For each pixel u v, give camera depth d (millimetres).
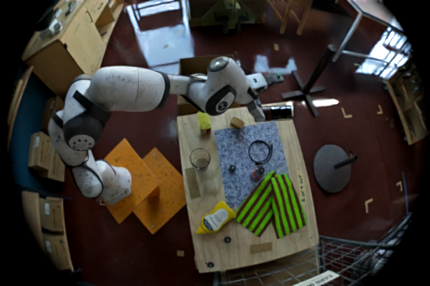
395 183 1412
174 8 2362
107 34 2041
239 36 2088
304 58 1983
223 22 1956
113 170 769
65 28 1056
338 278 1105
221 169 926
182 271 1214
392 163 1502
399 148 1566
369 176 1468
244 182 902
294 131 999
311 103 1711
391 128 1666
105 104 369
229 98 564
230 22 1852
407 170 1454
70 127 321
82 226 1298
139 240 1300
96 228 1307
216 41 2050
